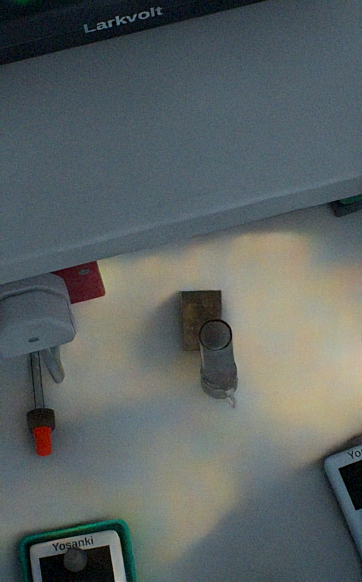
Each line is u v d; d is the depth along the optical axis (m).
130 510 1.064
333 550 1.043
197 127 0.698
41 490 1.074
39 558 1.024
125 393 1.100
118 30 0.709
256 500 1.061
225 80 0.708
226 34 0.718
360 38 0.712
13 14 0.685
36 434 1.073
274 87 0.705
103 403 1.097
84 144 0.699
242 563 1.044
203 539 1.052
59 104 0.708
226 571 1.042
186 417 1.089
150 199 0.685
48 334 0.739
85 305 1.130
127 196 0.686
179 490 1.068
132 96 0.707
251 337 1.111
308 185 0.683
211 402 1.093
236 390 1.095
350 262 1.131
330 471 1.044
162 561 1.048
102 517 1.063
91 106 0.707
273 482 1.066
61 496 1.071
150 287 1.132
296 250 1.137
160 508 1.063
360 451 1.046
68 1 0.686
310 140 0.692
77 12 0.687
